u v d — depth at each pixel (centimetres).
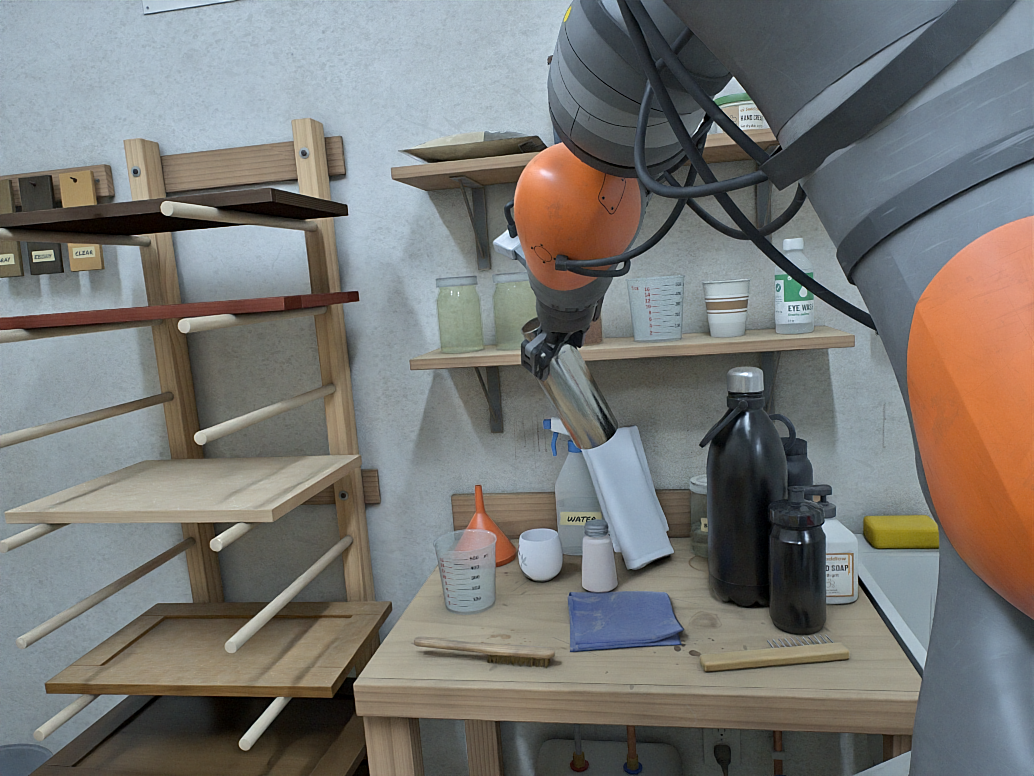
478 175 120.6
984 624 44.2
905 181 35.9
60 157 147.5
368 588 147.4
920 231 35.5
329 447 141.1
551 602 114.1
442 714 93.1
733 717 86.7
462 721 153.6
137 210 104.7
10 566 166.3
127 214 105.0
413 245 138.5
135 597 162.1
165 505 111.8
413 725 97.9
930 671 46.5
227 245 144.7
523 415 140.4
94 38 142.2
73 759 125.0
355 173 138.0
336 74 135.5
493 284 137.2
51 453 159.5
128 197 146.5
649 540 124.5
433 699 92.9
